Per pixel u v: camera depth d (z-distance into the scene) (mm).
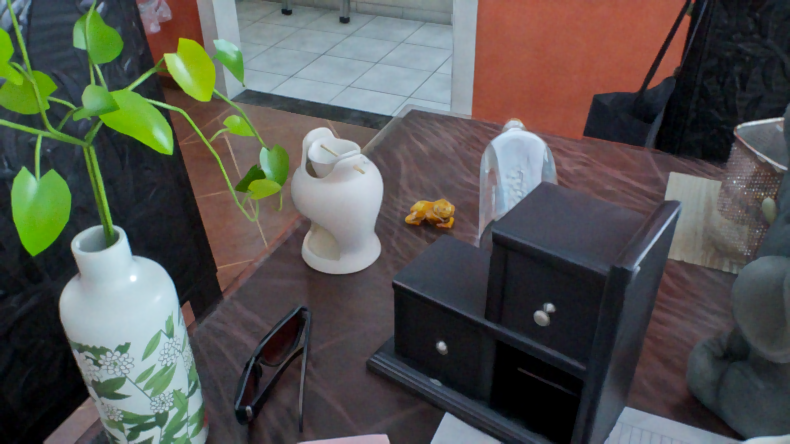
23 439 847
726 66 1170
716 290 780
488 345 589
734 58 1159
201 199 2371
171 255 1047
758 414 564
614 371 520
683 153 1269
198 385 586
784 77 1138
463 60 2448
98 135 885
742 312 574
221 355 708
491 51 2394
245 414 599
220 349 715
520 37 2323
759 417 564
